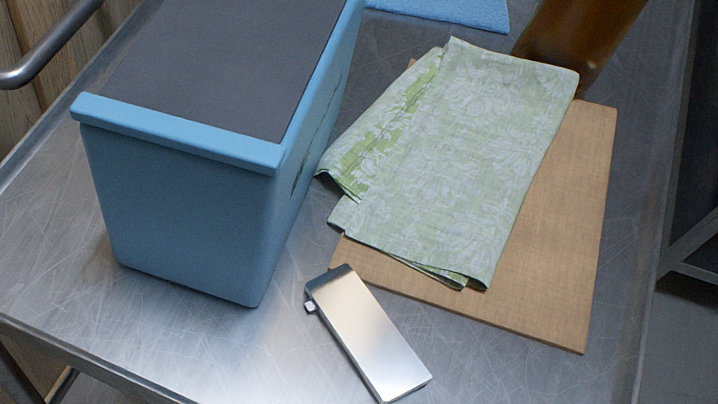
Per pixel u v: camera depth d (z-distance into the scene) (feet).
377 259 1.302
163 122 0.910
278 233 1.132
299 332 1.231
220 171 0.918
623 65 1.608
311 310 1.242
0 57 2.122
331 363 1.194
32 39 2.154
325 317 1.223
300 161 1.088
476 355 1.194
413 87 1.541
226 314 1.258
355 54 1.662
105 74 1.650
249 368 1.194
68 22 2.043
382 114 1.503
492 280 1.267
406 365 1.144
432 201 1.340
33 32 2.145
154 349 1.221
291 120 0.945
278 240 1.170
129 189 1.052
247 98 0.960
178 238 1.124
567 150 1.445
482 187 1.351
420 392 1.158
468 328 1.225
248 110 0.946
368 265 1.295
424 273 1.281
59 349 1.188
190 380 1.185
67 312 1.271
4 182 1.455
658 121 1.497
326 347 1.212
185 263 1.192
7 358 1.697
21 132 2.397
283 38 1.032
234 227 1.023
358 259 1.304
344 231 1.343
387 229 1.318
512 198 1.329
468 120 1.466
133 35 1.731
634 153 1.449
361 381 1.173
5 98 2.230
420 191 1.358
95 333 1.244
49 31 2.013
